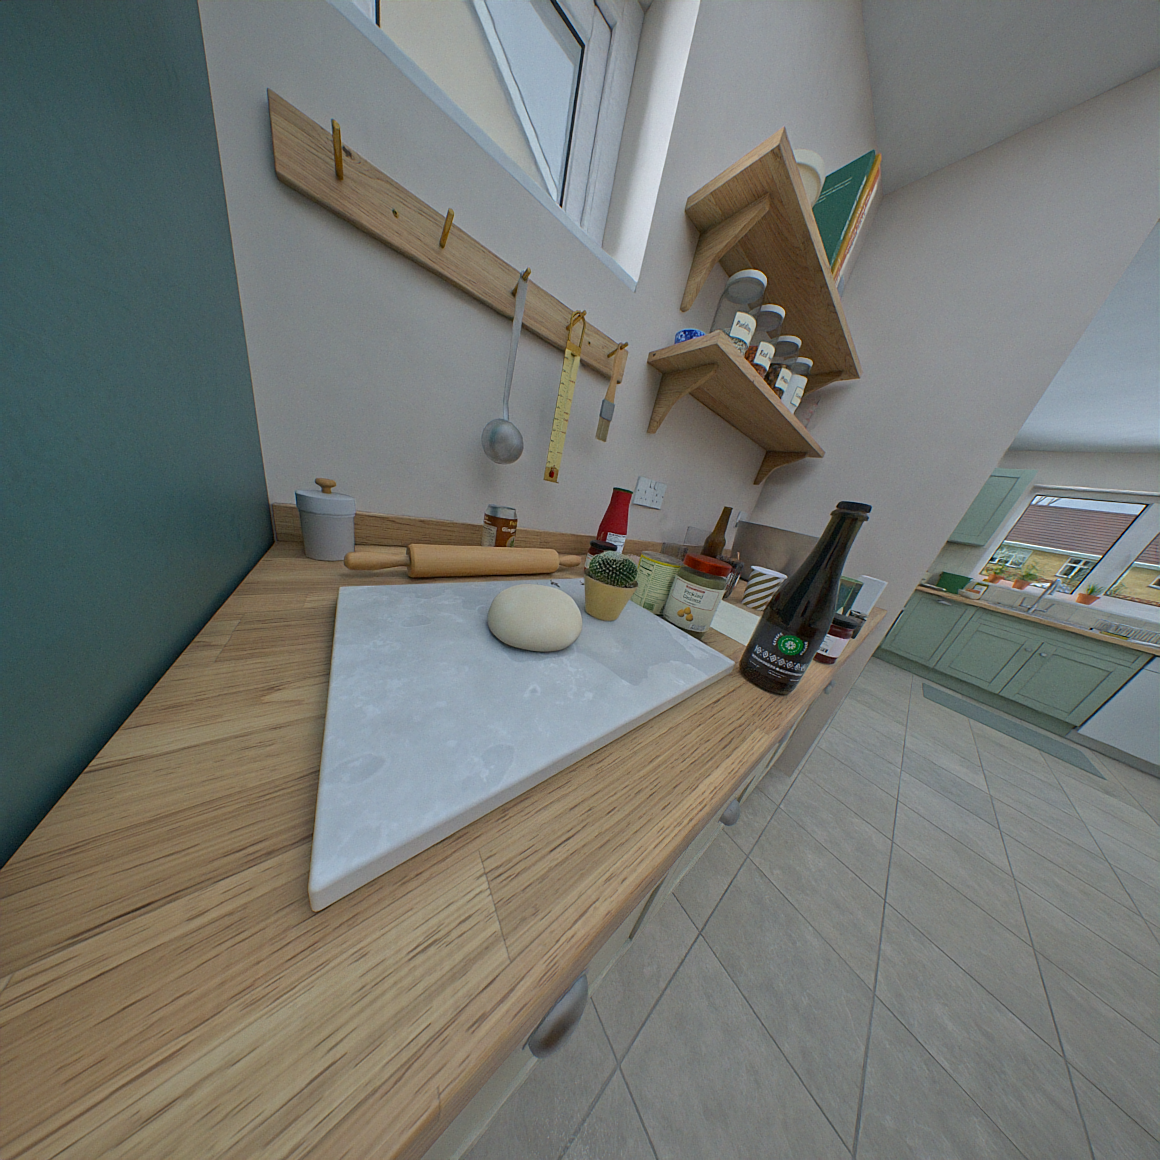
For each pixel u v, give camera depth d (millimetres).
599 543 610
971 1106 608
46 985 87
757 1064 600
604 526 721
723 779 209
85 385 149
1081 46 685
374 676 207
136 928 99
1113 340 1408
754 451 1219
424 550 409
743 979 708
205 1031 86
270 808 138
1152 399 1725
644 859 151
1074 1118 622
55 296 136
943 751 1797
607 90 613
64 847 113
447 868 131
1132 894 1155
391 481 512
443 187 413
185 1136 73
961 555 3012
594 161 648
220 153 310
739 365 650
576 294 572
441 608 320
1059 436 2342
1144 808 1697
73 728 137
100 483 156
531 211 481
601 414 643
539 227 496
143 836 120
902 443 1031
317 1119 78
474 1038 94
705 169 628
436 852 136
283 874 119
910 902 951
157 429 201
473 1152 466
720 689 320
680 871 712
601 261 581
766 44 601
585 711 220
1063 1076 674
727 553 1407
